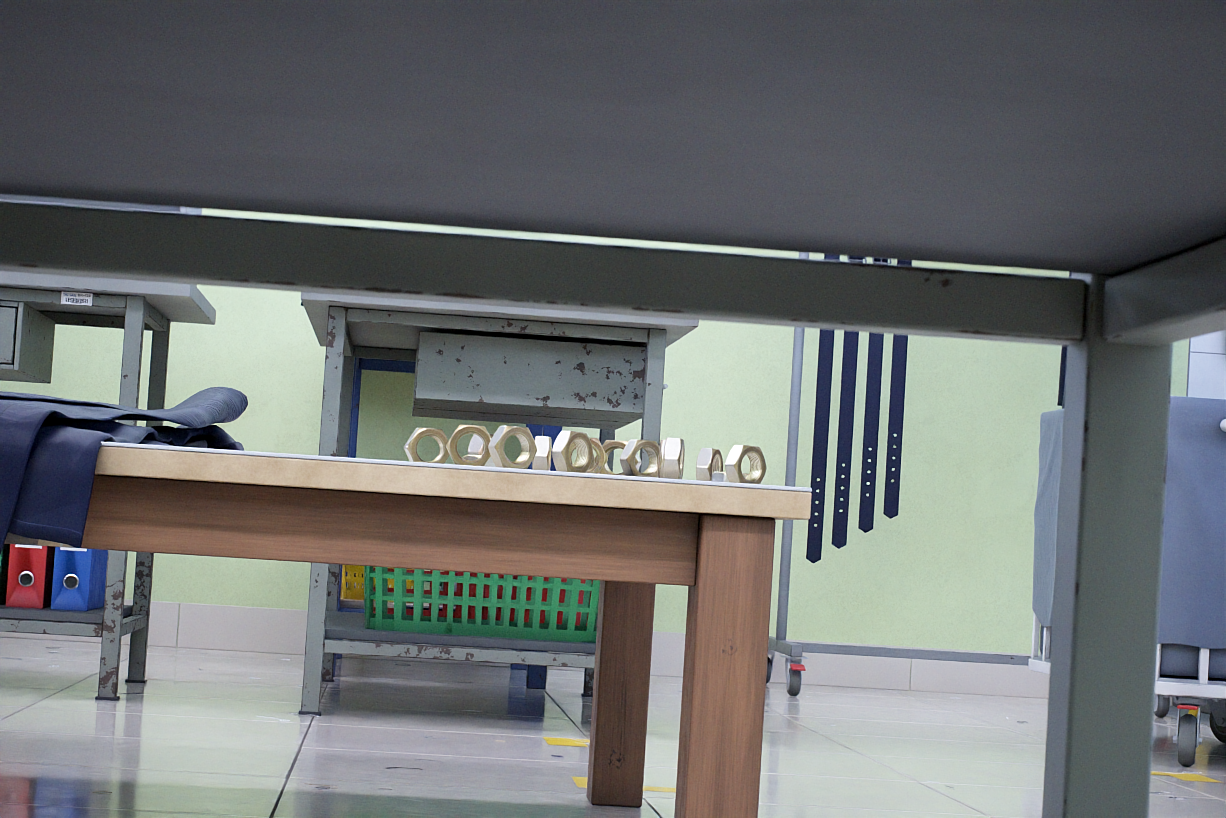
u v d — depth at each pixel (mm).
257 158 821
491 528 2453
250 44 624
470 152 779
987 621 7153
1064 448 1019
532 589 5293
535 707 5432
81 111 747
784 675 7091
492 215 930
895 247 949
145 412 2685
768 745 4786
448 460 7043
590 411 5077
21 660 5941
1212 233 856
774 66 610
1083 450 993
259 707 4931
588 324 4909
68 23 612
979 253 951
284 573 6991
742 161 763
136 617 5297
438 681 6144
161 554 6964
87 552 4977
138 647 5419
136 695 5043
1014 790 4157
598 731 3507
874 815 3608
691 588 2501
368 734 4457
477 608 4967
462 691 5822
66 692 5004
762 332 7133
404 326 5254
